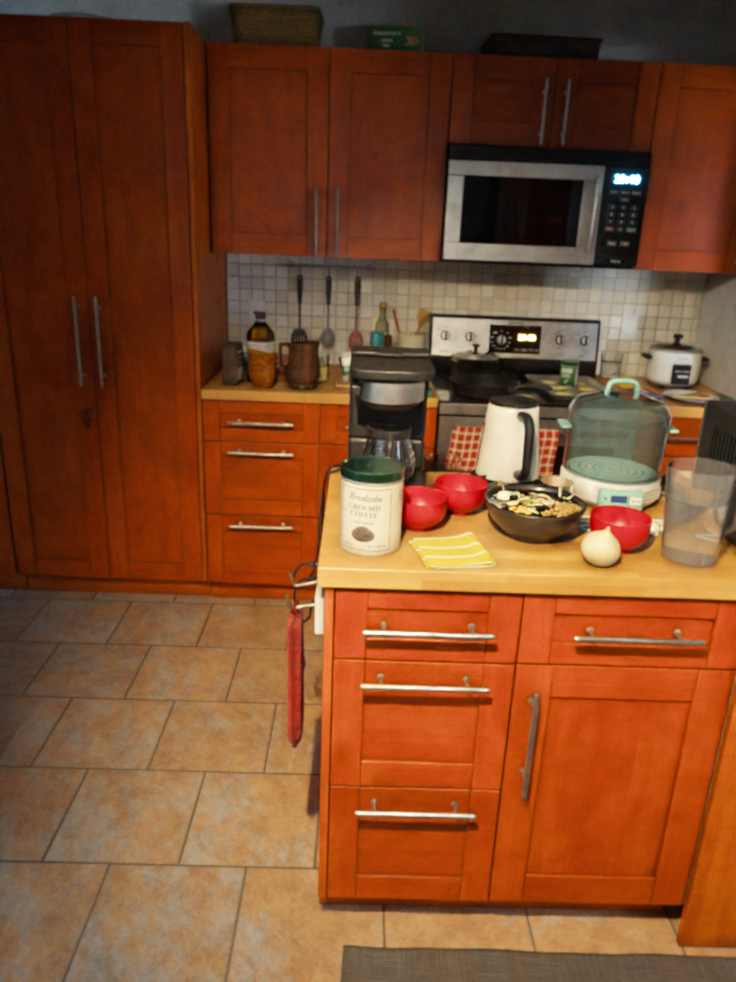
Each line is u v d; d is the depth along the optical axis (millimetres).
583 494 1750
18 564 3088
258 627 2999
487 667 1484
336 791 1579
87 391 2856
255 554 3078
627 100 2795
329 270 3269
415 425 1806
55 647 2803
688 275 3332
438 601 1436
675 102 2792
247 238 2937
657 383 3208
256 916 1748
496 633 1459
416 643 1465
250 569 3096
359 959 1647
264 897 1798
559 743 1552
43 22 2458
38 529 3046
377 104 2793
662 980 1628
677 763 1571
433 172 2864
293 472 2964
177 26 2464
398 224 2931
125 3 2980
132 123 2563
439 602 1437
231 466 2954
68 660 2724
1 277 2718
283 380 3053
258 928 1719
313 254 2958
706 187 2896
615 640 1419
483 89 2780
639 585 1411
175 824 2005
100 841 1940
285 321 3381
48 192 2633
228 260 3294
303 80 2765
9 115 2553
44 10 2986
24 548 3065
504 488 1644
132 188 2630
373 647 1468
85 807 2050
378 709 1522
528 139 2830
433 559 1430
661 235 2952
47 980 1582
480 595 1433
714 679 1497
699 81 2770
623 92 2786
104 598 3177
